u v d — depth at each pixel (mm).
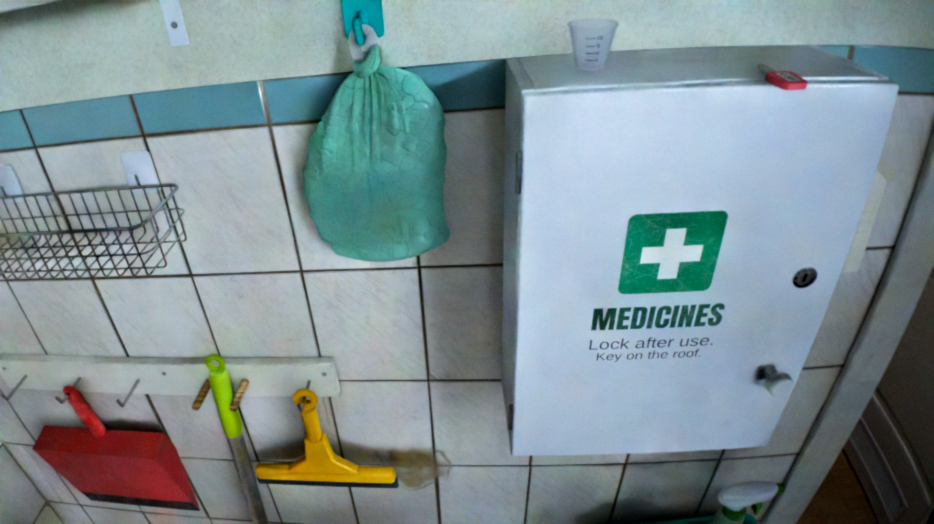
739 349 535
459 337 740
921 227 560
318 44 554
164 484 907
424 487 926
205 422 899
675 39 511
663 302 514
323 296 728
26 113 630
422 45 543
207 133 619
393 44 545
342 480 838
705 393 571
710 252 479
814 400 738
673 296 509
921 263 585
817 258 470
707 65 453
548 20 517
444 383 789
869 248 601
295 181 640
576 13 510
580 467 860
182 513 1071
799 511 862
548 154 449
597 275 506
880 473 1580
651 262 492
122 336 812
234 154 629
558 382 583
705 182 445
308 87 578
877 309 628
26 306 805
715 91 405
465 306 711
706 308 512
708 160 435
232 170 641
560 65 494
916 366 1461
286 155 624
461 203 632
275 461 937
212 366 775
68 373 847
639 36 514
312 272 709
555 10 511
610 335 542
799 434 778
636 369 562
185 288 747
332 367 772
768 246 470
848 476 1739
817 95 395
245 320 766
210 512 1055
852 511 1619
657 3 496
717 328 524
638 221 471
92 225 707
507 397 682
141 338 809
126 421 926
